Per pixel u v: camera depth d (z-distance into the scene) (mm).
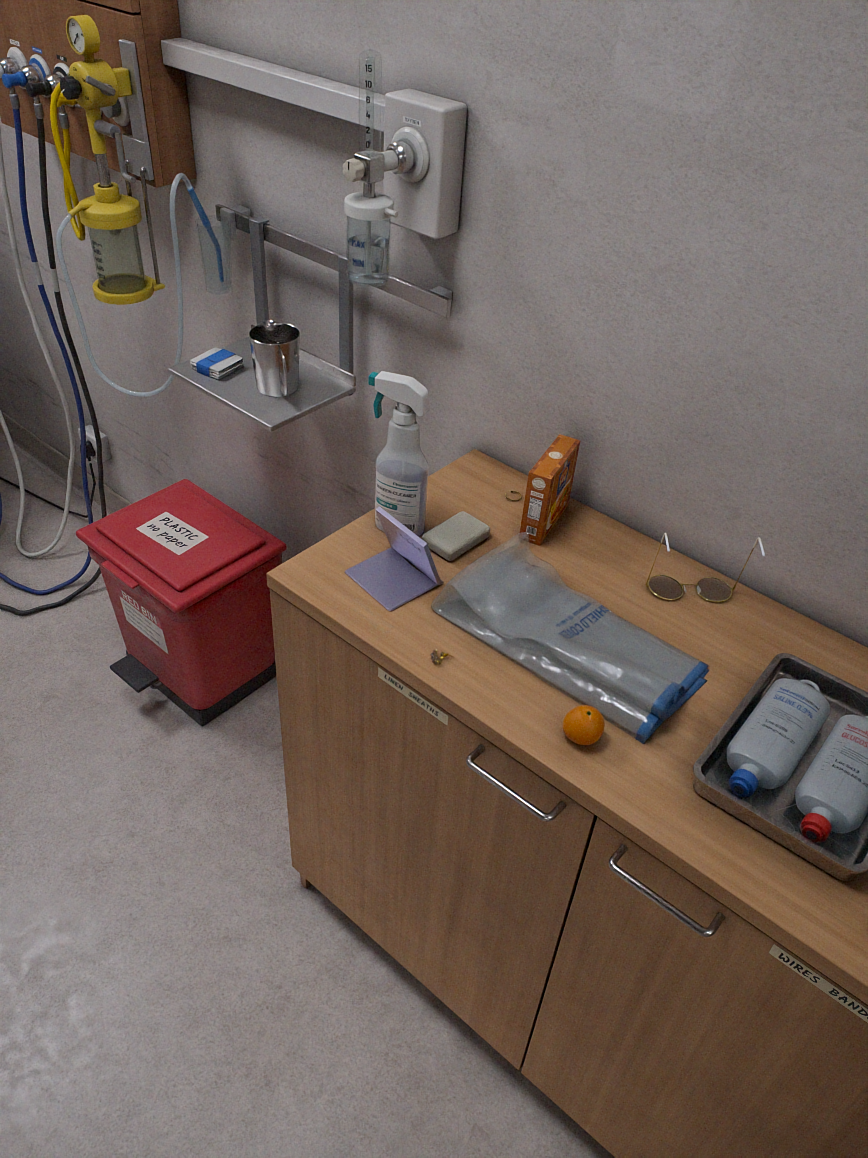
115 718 2274
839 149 1038
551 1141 1602
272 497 2216
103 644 2468
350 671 1332
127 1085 1633
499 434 1606
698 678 1239
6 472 3053
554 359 1448
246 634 2204
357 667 1313
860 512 1225
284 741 1608
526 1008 1464
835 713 1198
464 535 1415
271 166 1674
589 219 1291
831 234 1086
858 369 1139
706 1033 1156
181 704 2286
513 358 1503
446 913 1497
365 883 1664
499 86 1287
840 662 1278
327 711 1442
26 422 3039
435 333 1595
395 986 1797
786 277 1145
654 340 1312
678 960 1122
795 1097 1093
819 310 1137
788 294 1153
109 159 1834
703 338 1259
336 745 1477
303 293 1782
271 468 2158
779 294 1161
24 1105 1599
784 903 985
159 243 2031
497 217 1394
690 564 1429
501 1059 1703
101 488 2432
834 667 1270
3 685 2336
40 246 2405
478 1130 1609
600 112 1206
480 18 1258
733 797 1046
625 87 1168
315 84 1450
